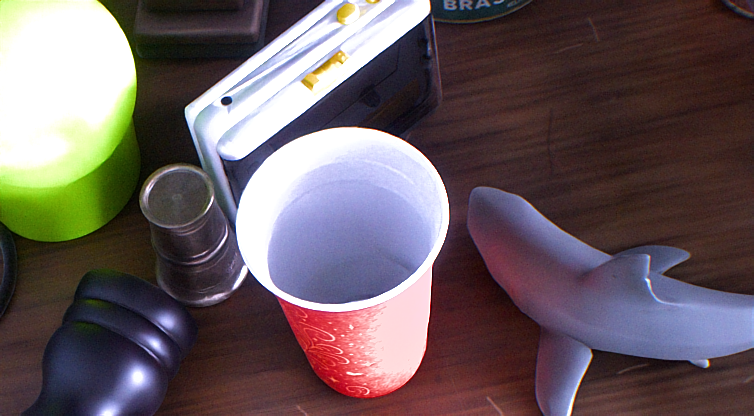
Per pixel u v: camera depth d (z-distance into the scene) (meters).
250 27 0.840
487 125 0.811
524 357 0.756
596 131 0.798
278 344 0.784
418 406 0.756
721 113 0.788
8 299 0.820
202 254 0.772
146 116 0.854
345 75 0.751
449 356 0.763
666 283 0.718
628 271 0.694
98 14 0.763
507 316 0.766
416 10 0.751
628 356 0.746
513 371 0.754
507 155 0.802
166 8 0.849
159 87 0.860
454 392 0.755
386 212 0.726
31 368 0.805
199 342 0.792
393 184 0.708
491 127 0.810
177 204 0.758
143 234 0.824
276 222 0.715
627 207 0.777
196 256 0.772
